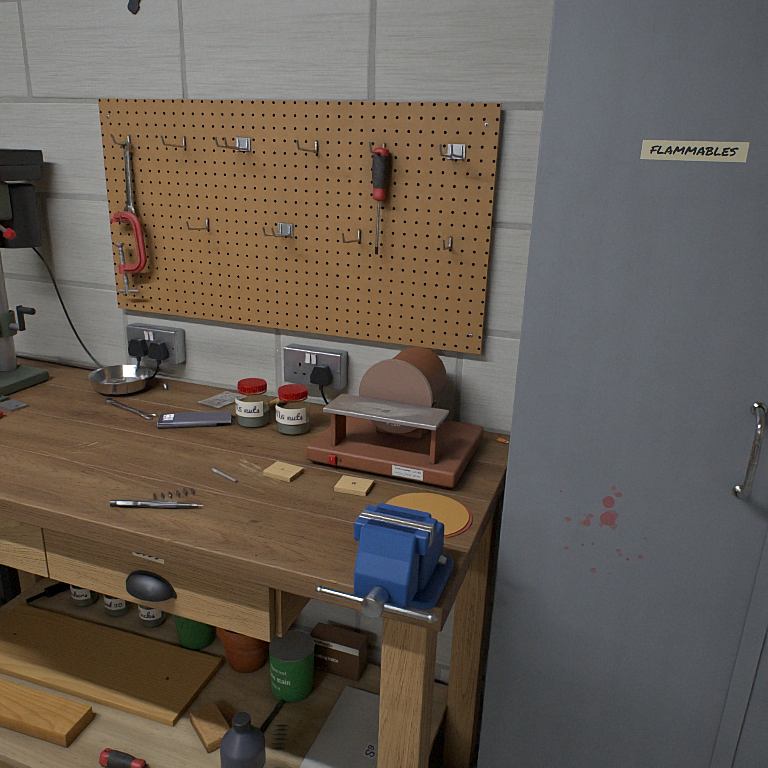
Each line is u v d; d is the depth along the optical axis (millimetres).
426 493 1237
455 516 1162
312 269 1540
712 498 1011
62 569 1238
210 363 1741
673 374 978
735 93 853
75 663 1753
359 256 1492
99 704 1651
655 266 943
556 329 1015
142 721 1607
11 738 1550
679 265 933
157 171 1602
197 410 1595
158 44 1531
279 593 1103
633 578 1091
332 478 1288
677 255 930
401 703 1058
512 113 1322
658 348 974
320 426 1526
